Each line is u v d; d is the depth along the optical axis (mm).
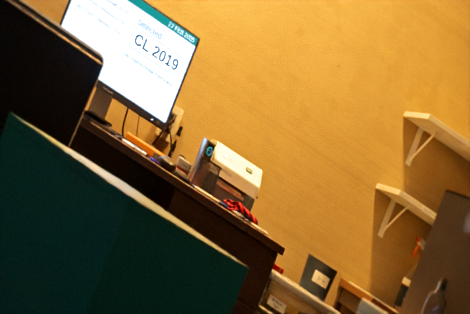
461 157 5107
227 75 4905
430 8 5055
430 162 5082
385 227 5013
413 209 4916
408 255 5080
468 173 5115
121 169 4676
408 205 4843
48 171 2491
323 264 4805
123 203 2313
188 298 2466
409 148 5062
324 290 4821
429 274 2612
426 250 2670
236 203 4433
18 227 2503
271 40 4934
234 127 4919
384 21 5020
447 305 2482
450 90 5086
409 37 5043
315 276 4807
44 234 2443
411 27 5043
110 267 2314
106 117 4820
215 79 4897
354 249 5035
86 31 4568
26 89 3537
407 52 5044
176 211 4206
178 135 4812
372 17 5010
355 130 5015
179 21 4860
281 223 4972
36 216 2475
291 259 4986
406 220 5072
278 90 4947
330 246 5015
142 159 4157
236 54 4909
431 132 5002
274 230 4967
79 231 2375
